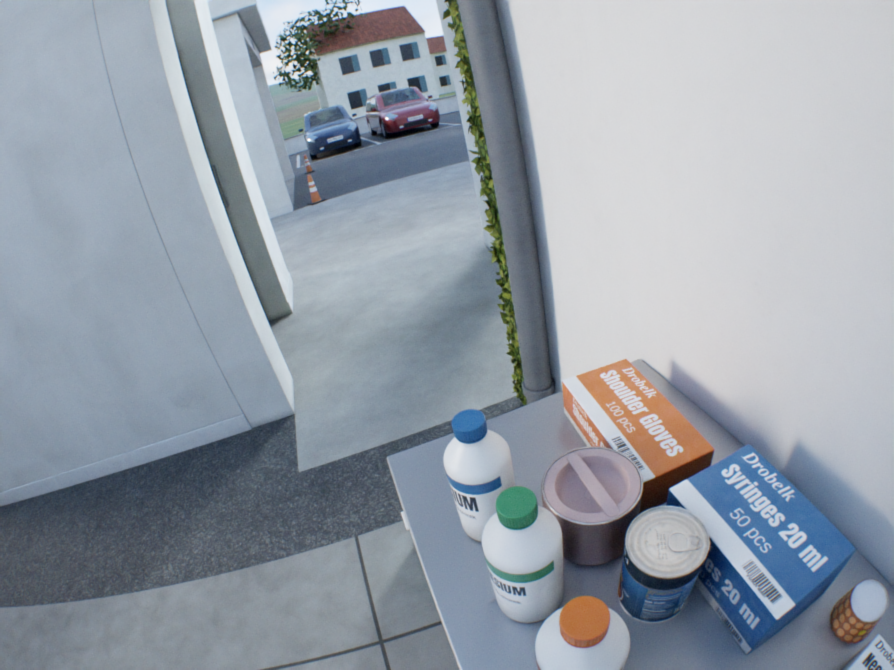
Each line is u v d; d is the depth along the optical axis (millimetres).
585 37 644
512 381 2214
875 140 275
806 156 367
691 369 695
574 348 1128
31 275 1606
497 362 2376
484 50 857
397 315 3067
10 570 1499
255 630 1282
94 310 1787
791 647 326
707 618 401
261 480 1942
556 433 723
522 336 1215
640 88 581
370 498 1750
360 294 3501
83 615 1313
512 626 463
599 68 648
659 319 745
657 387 757
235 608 1365
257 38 7755
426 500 660
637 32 531
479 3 806
